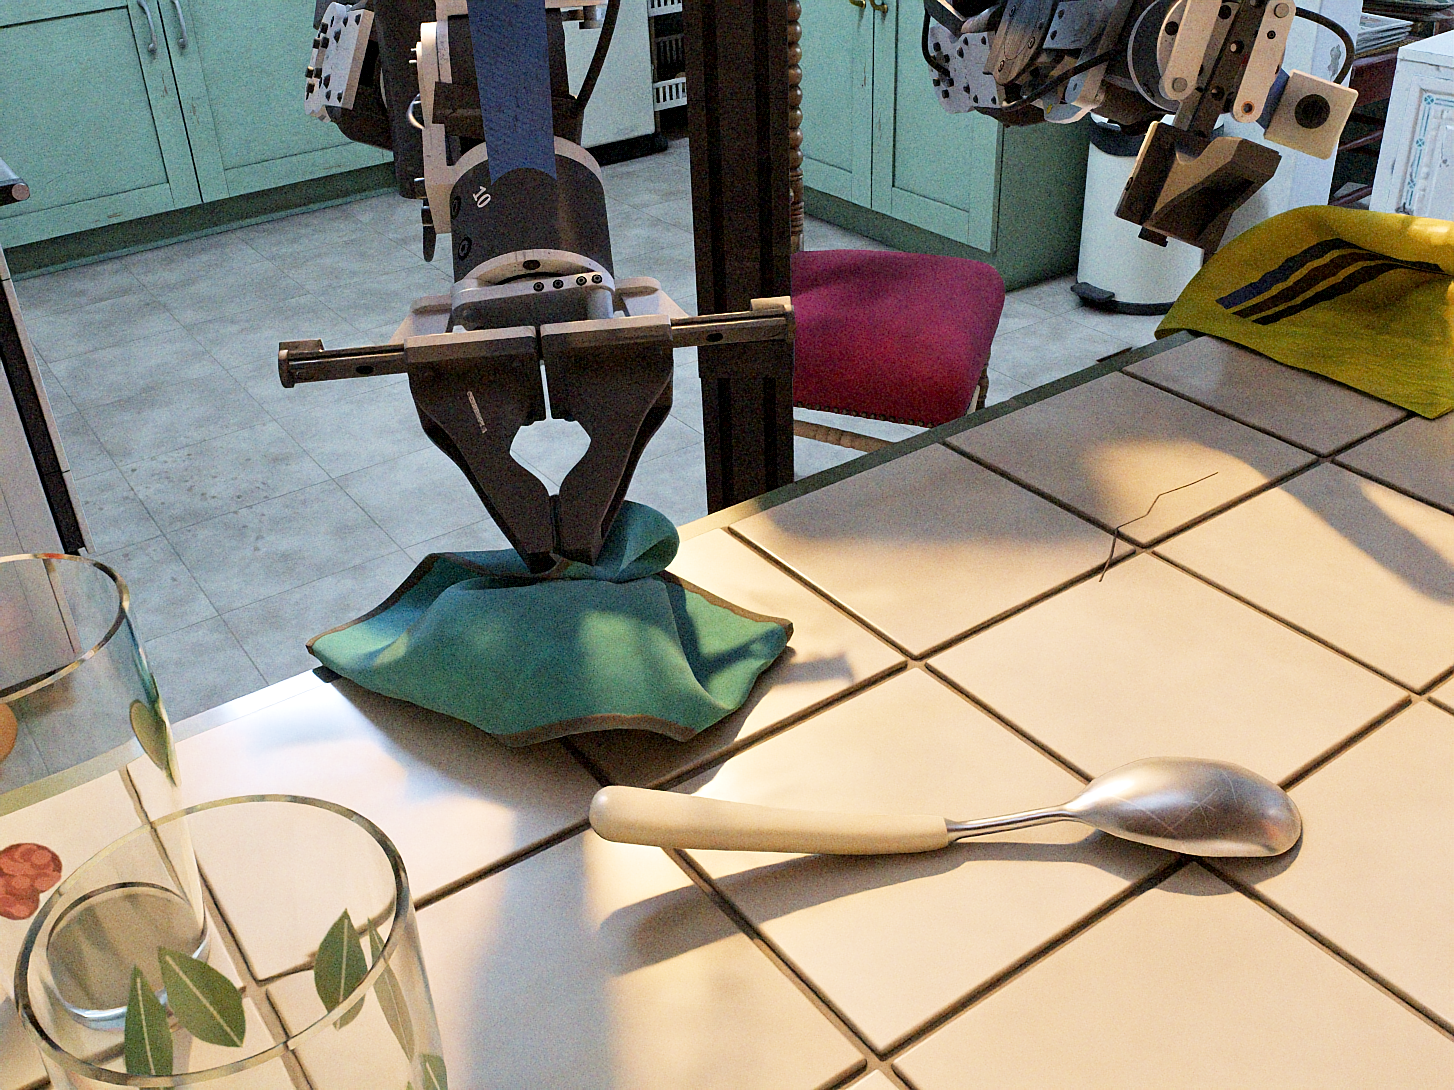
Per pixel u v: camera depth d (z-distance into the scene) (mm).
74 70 3255
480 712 410
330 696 442
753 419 929
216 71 3447
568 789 400
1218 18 591
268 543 2281
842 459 2452
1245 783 374
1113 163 2831
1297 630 455
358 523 2326
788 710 427
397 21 559
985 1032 322
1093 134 2862
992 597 476
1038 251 3098
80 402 2788
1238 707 420
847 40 3171
